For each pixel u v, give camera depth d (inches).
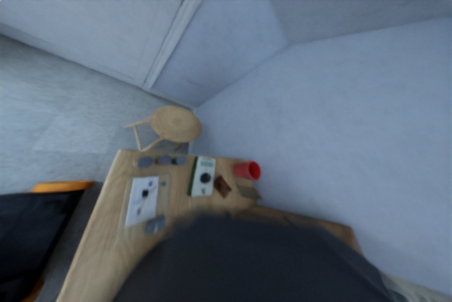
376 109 16.01
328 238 2.43
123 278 8.84
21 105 25.94
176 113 27.24
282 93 27.13
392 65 16.21
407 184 12.73
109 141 34.08
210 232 2.63
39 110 27.39
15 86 26.25
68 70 33.26
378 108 15.91
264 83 32.06
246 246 2.17
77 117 31.27
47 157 25.94
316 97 21.78
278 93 27.90
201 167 15.69
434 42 14.33
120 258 9.07
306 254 2.00
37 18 24.62
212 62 34.82
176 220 12.55
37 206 19.03
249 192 19.10
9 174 22.38
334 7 18.44
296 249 2.12
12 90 25.81
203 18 24.61
